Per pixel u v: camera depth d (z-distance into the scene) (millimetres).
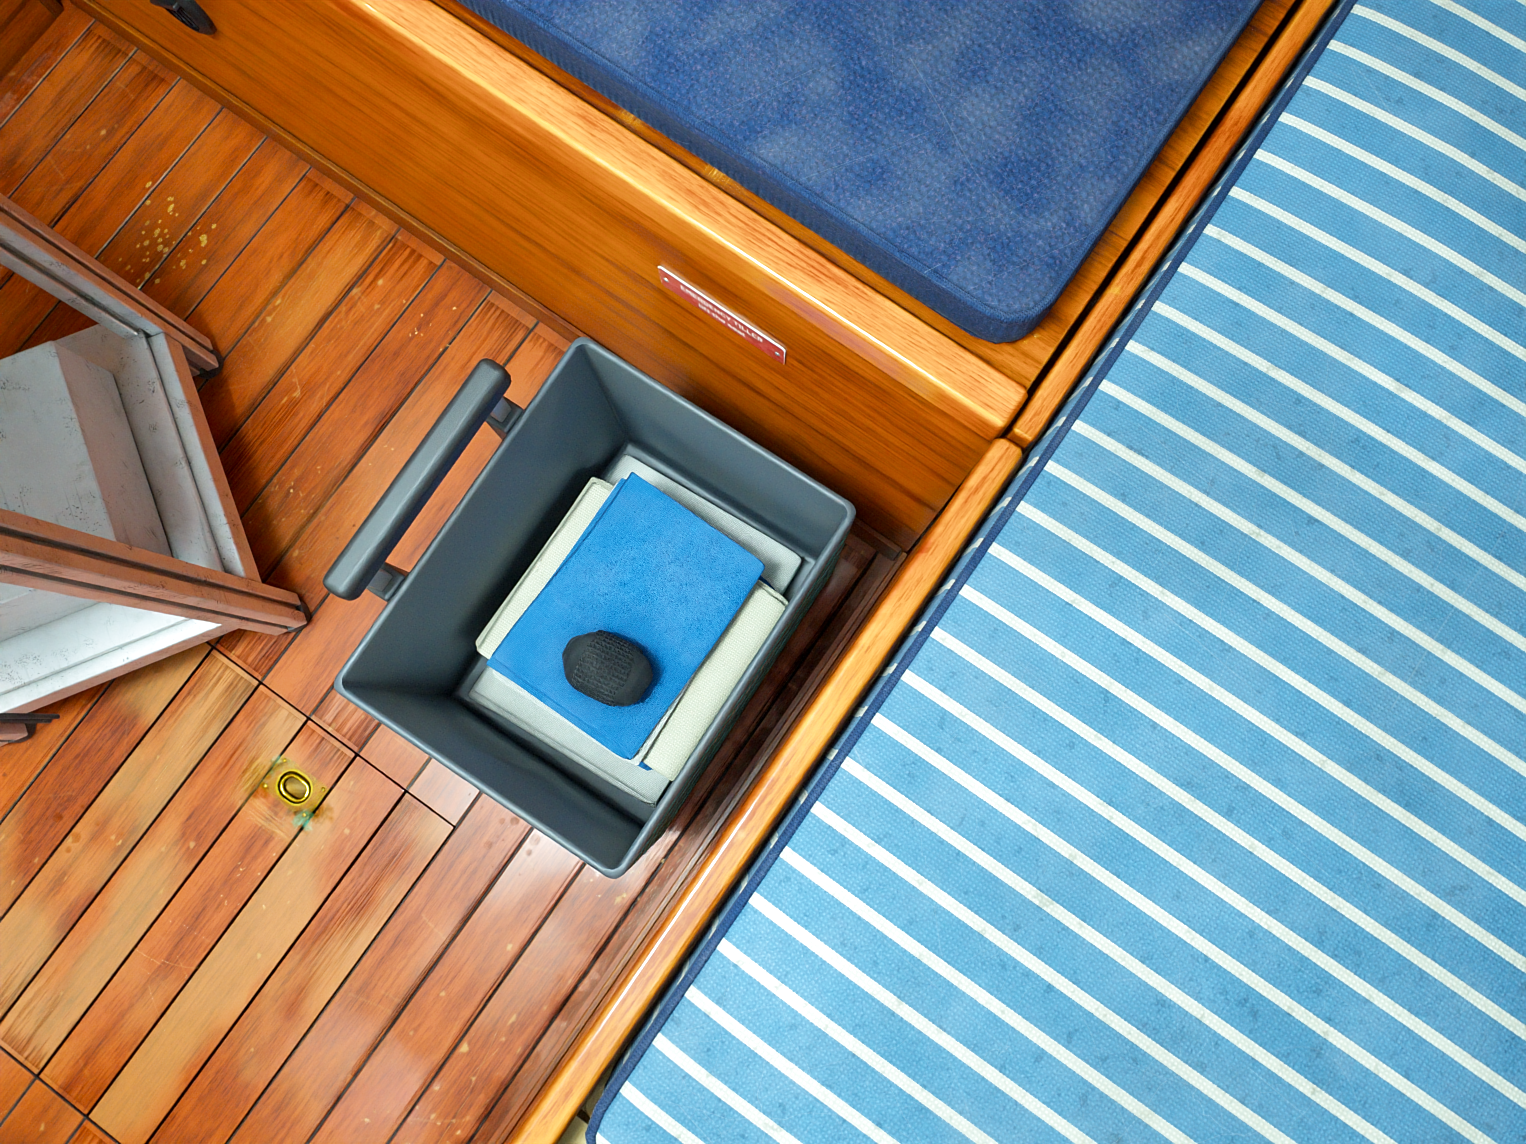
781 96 707
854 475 1058
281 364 1308
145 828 1221
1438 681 644
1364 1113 607
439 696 1129
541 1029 1182
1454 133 705
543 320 1294
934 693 656
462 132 876
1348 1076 610
